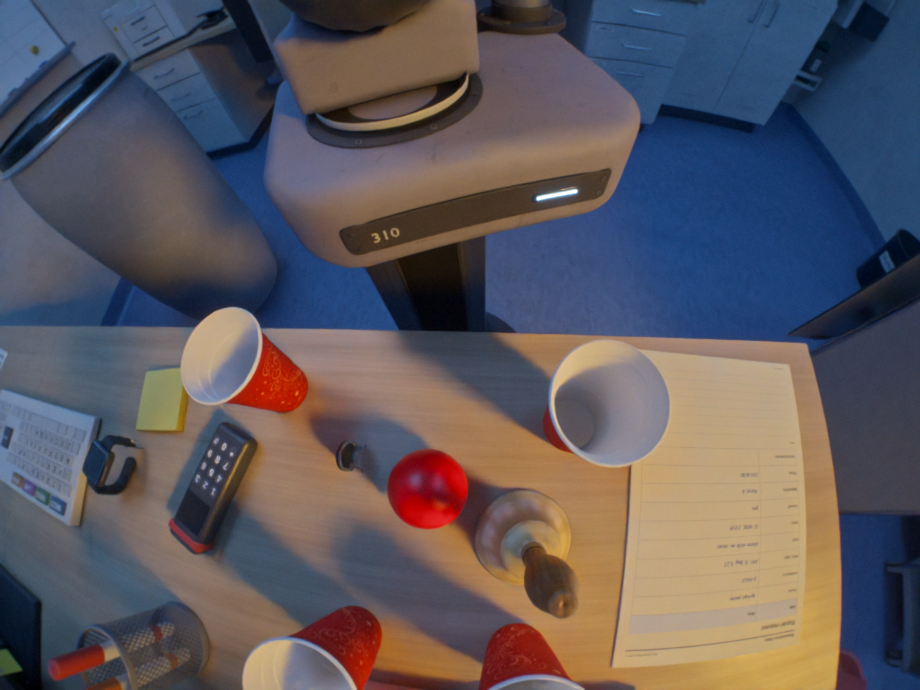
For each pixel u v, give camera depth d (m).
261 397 0.250
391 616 0.239
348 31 0.157
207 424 0.318
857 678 0.368
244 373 0.293
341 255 0.219
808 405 0.266
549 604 0.112
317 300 1.255
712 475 0.255
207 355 0.248
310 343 0.343
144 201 0.655
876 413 0.450
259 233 1.148
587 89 0.194
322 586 0.252
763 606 0.201
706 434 0.270
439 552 0.259
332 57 0.165
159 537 0.271
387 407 0.311
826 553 0.207
